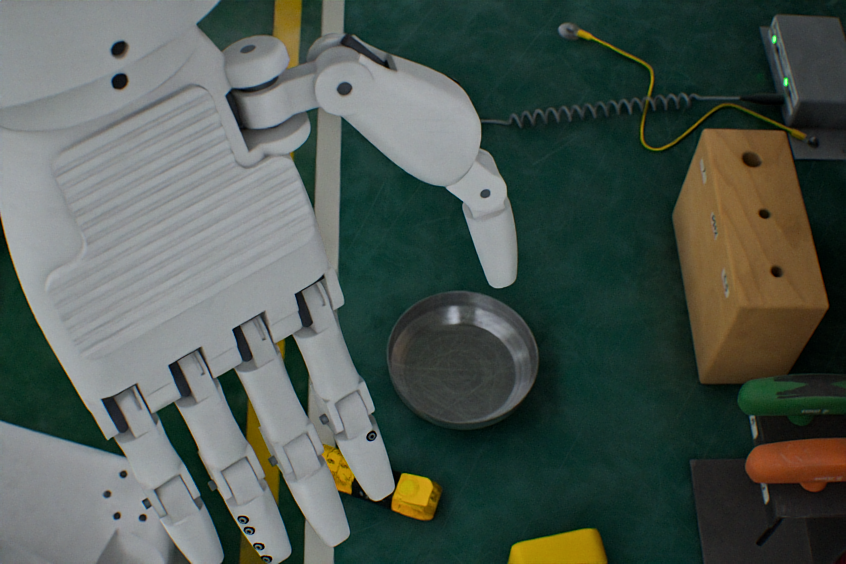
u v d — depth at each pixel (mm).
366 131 303
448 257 967
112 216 282
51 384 1777
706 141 899
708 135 902
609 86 1080
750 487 857
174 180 287
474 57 1092
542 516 845
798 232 854
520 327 900
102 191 277
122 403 321
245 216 302
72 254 283
